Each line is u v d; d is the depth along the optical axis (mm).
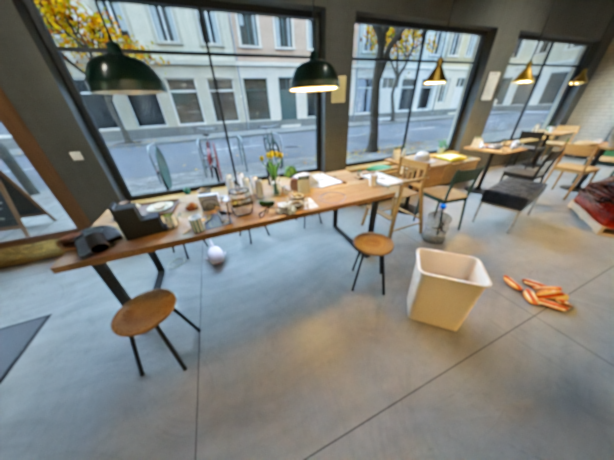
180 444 1047
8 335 1603
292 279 2010
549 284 1835
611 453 964
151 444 1051
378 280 1955
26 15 1686
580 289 1775
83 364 1401
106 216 1656
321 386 1238
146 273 2167
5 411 1193
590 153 2952
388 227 2771
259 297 1836
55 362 1419
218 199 1658
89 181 2239
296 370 1318
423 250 1540
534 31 3596
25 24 1652
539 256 2158
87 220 2408
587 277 1888
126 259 2388
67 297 1923
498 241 2408
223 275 2096
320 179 2226
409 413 1116
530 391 1178
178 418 1135
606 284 1811
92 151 2137
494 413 1102
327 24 2407
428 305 1460
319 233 2708
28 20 1695
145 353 1448
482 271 1329
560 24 3747
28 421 1149
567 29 3868
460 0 2865
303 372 1307
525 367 1283
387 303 1729
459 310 1385
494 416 1092
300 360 1369
